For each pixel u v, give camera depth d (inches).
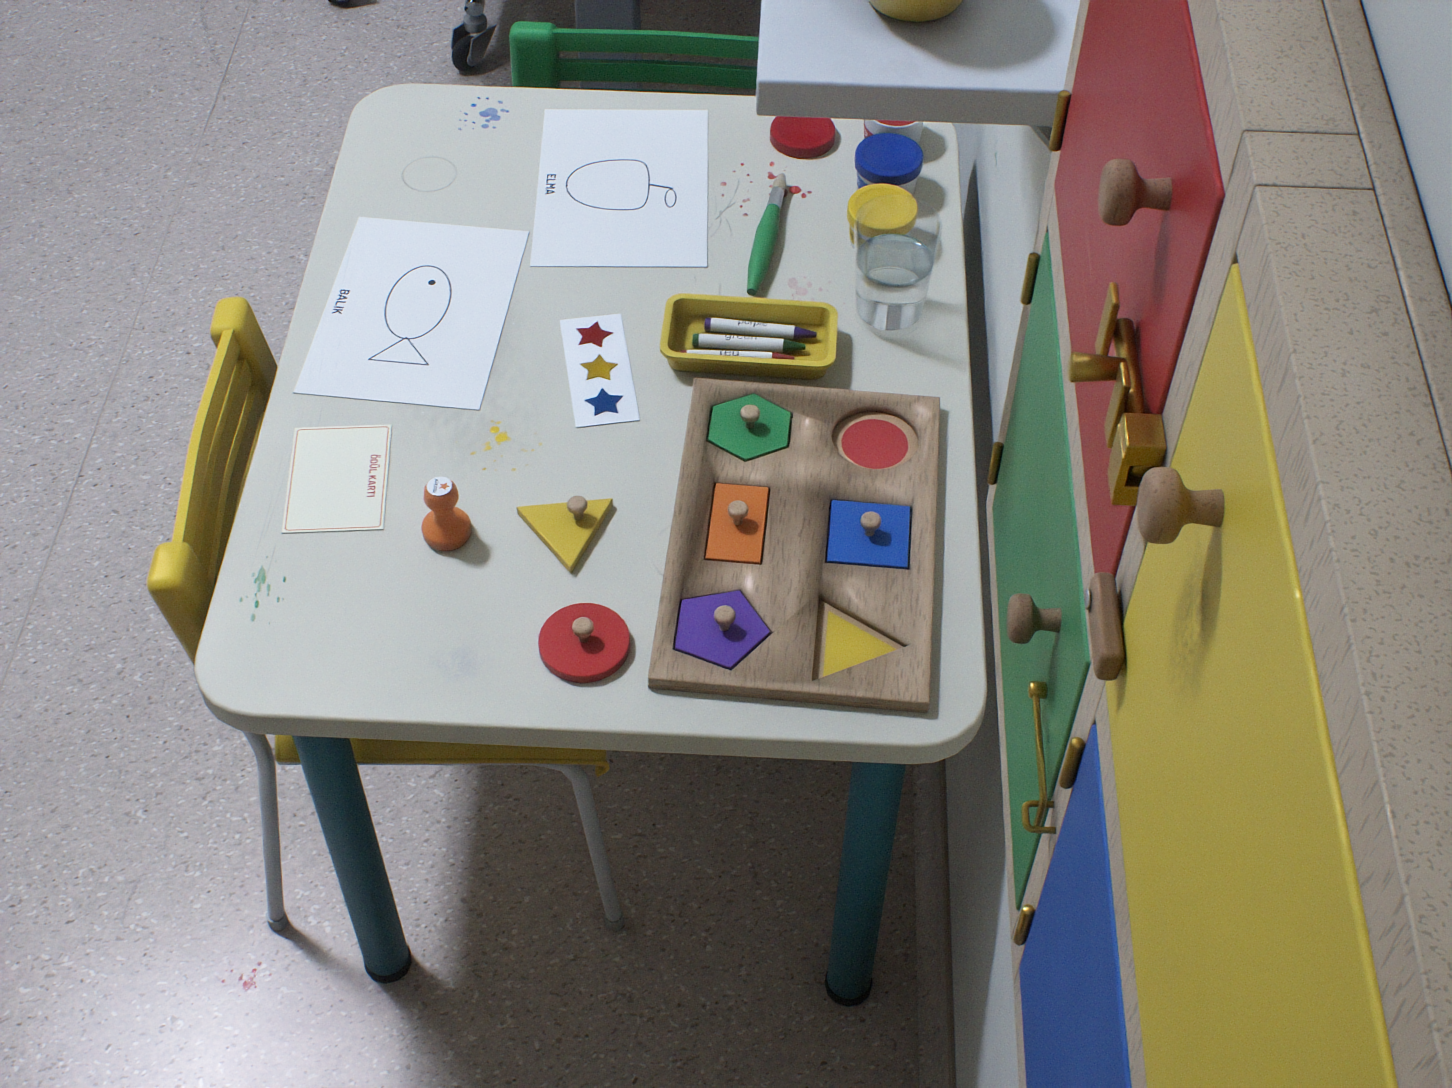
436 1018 63.63
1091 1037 26.54
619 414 55.06
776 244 60.07
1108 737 26.45
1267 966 17.71
